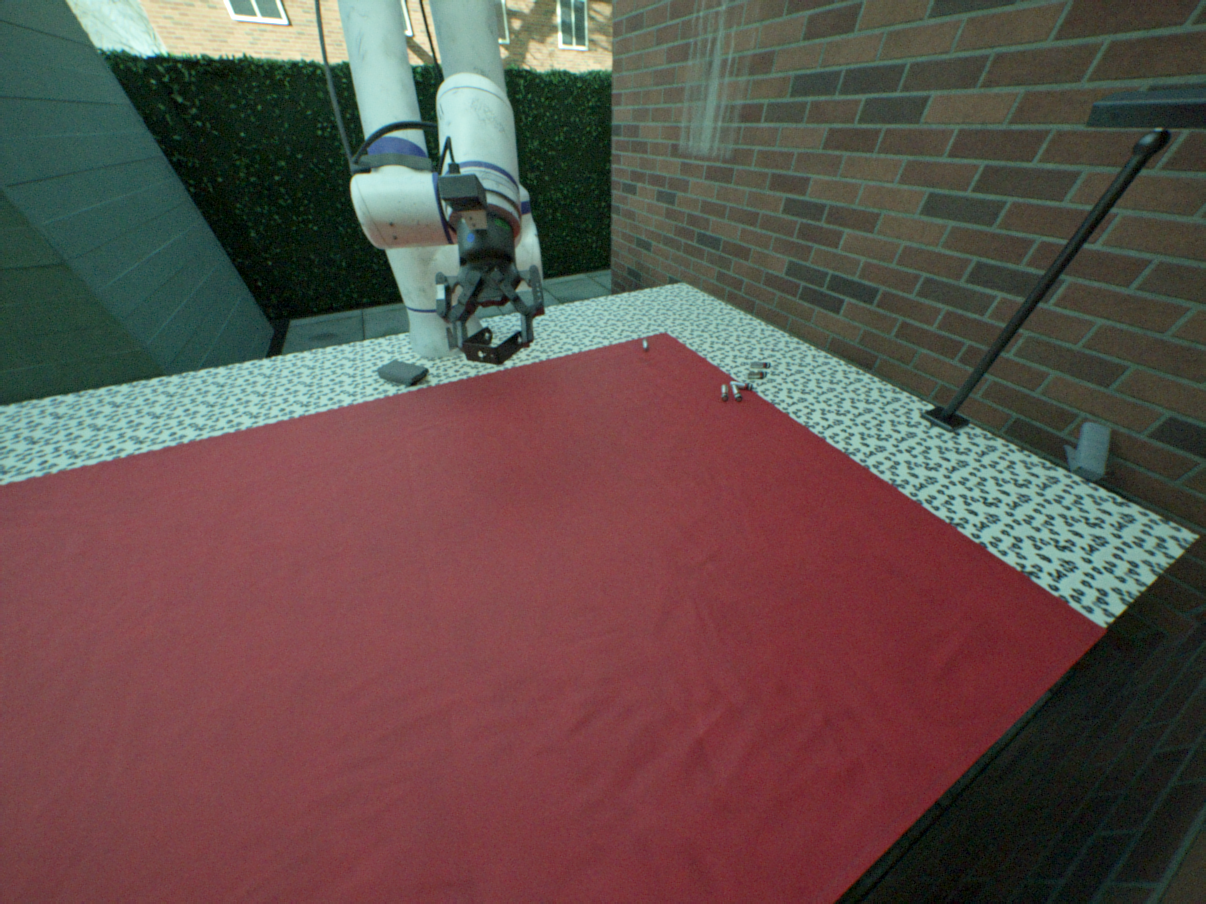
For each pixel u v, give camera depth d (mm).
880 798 344
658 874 310
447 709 397
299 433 748
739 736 378
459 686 413
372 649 443
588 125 3717
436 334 955
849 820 333
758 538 556
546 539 556
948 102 1103
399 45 570
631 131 2385
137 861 318
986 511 592
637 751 370
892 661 430
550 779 355
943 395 1336
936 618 466
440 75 778
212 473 665
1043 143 975
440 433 746
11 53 1578
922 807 339
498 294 498
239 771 361
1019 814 779
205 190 2857
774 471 660
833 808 339
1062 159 956
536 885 306
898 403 815
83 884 309
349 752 371
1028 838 697
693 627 459
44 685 418
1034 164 998
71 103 1820
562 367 941
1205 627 949
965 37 1037
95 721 392
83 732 385
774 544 548
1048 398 1108
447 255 861
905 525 572
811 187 1516
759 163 1683
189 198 2631
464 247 479
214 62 2594
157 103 2551
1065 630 455
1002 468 664
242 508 605
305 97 2840
